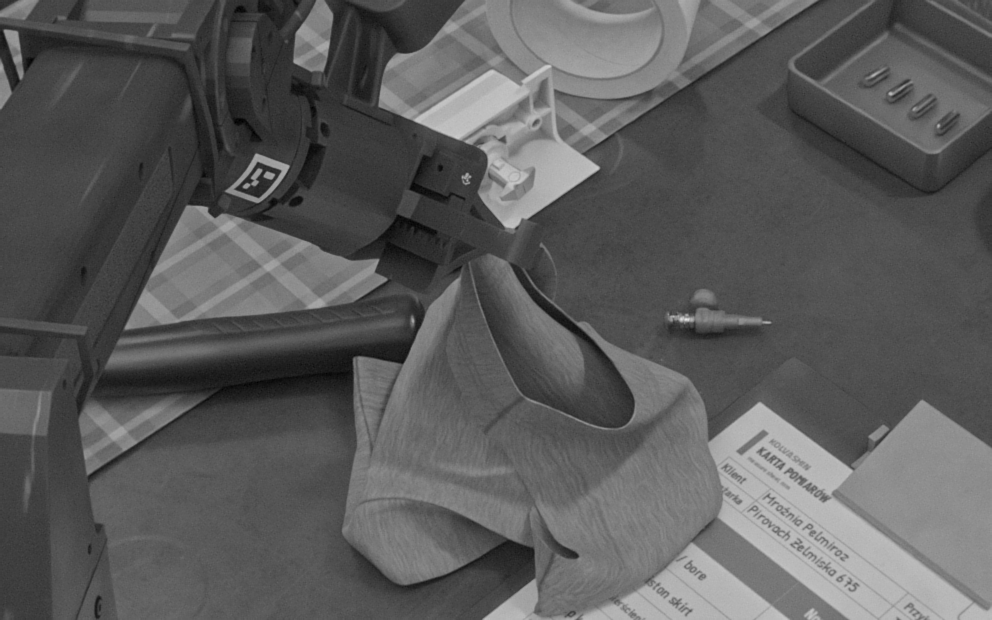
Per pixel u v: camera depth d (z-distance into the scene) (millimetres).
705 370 1161
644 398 1065
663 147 1265
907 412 1135
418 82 1307
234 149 818
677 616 1062
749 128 1270
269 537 1112
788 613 1059
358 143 922
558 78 1285
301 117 897
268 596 1090
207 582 1097
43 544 606
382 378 1148
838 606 1059
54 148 721
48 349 649
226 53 803
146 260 736
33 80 760
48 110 743
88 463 1145
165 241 756
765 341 1171
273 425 1157
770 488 1105
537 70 1284
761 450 1120
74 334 620
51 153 719
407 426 1122
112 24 783
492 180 1228
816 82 1246
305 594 1089
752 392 1145
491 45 1323
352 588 1090
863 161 1248
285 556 1104
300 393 1169
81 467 628
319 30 1341
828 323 1176
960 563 1066
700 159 1257
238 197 891
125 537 1118
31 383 606
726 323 1169
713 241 1217
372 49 932
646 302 1193
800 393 1142
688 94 1290
